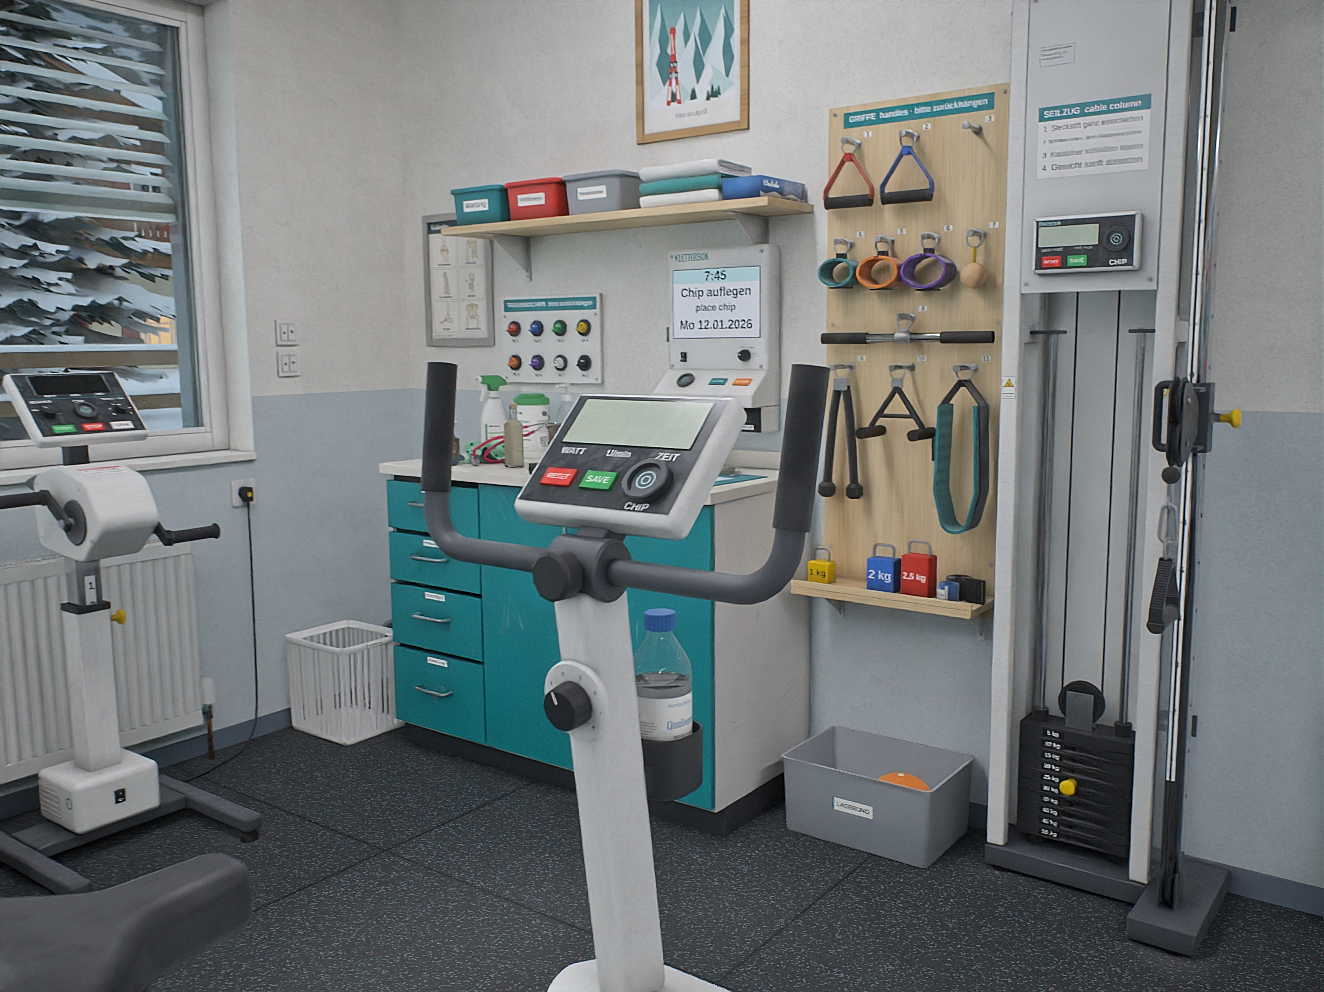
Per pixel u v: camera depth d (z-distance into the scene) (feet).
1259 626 8.140
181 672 10.897
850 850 9.194
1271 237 7.822
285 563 12.133
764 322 10.057
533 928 8.020
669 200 9.980
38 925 2.424
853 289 9.691
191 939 2.571
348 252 12.499
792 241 10.072
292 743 11.773
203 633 11.415
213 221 11.640
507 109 11.936
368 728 11.857
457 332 12.743
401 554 11.258
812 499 3.278
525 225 10.912
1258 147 7.808
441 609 10.989
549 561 3.609
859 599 9.328
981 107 8.857
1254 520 8.083
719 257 10.262
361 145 12.536
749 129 10.208
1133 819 8.168
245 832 9.449
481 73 12.103
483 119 12.160
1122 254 7.685
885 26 9.329
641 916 4.024
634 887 3.978
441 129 12.558
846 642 10.195
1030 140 8.065
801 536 3.283
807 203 9.940
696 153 10.577
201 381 11.709
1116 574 8.639
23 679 9.719
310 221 12.078
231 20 11.182
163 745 11.153
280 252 11.812
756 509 9.485
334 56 12.171
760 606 9.651
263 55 11.491
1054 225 7.934
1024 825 8.816
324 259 12.254
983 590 8.933
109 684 9.355
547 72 11.552
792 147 9.968
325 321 12.322
